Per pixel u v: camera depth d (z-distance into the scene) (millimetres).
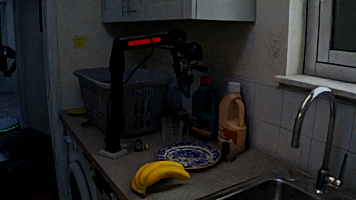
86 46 1882
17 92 6516
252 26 1224
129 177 1048
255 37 1217
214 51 1458
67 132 1867
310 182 985
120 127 1185
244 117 1320
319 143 998
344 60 1002
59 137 1887
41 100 3355
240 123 1226
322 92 788
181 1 1081
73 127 1560
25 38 3129
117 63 1125
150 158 1206
